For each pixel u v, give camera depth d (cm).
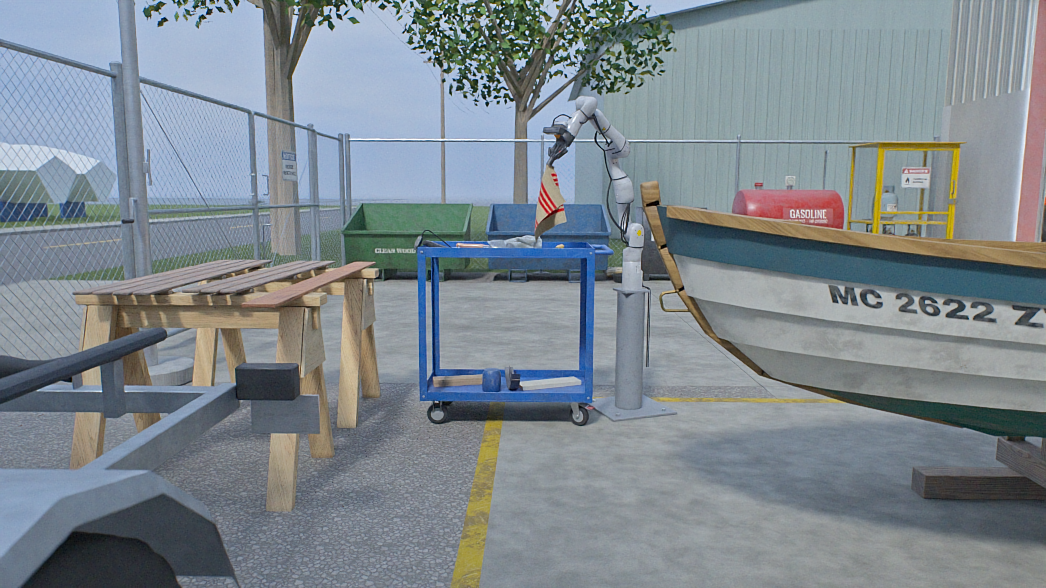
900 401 190.5
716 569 210.9
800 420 351.8
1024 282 158.4
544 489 267.6
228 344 374.9
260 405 214.1
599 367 458.6
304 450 307.3
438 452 305.8
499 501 256.9
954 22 950.7
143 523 113.9
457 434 328.9
